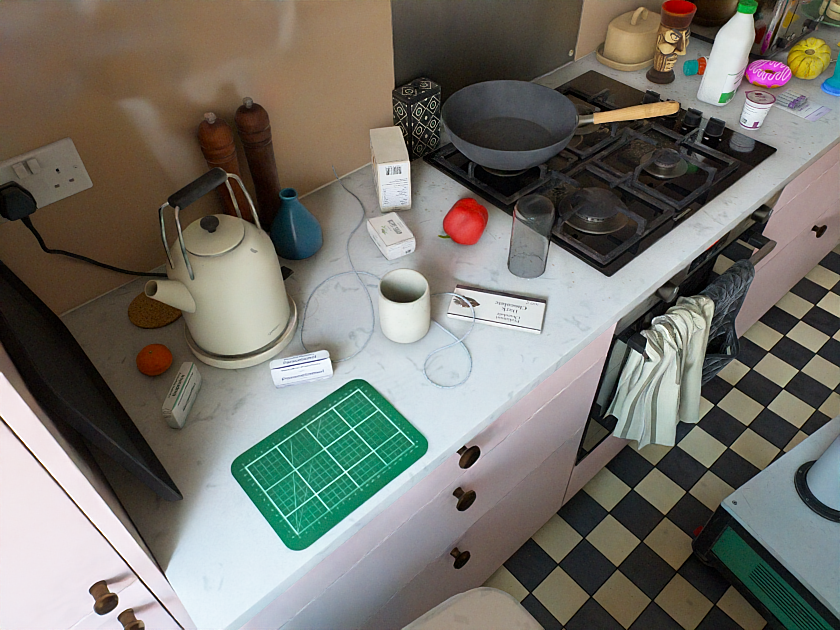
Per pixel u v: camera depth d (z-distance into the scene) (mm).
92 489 643
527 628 694
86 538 678
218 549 832
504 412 1002
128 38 947
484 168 1385
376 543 1002
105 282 1141
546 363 1031
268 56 1113
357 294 1144
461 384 1005
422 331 1042
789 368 2145
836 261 2494
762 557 1468
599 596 1656
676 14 1508
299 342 1069
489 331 1079
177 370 1033
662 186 1334
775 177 1361
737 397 2069
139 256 1158
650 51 1689
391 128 1298
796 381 2109
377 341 1068
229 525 854
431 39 1348
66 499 628
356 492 880
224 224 949
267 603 808
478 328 1084
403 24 1276
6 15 835
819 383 2102
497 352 1048
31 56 878
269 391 1002
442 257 1207
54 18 871
